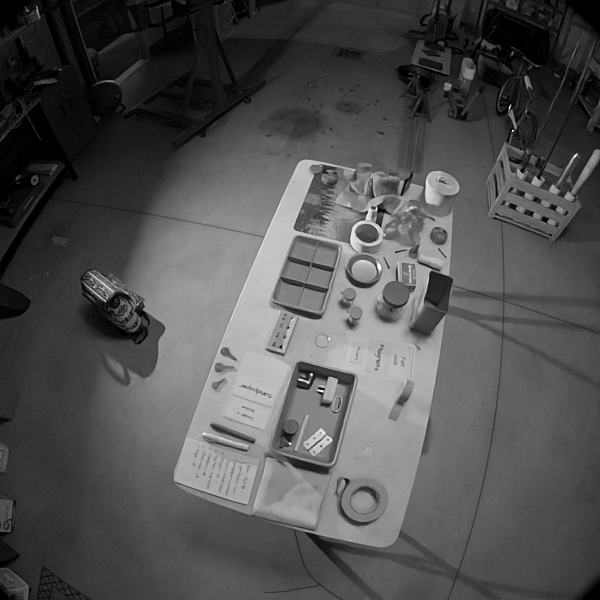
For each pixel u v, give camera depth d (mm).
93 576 1247
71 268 2052
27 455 1517
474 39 3862
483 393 1684
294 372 950
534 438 1555
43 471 1487
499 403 1655
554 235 2055
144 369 1764
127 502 1457
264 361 1013
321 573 1325
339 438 876
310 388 975
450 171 2382
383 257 1158
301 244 1179
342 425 895
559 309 1886
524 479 1462
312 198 1270
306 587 1292
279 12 4026
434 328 1009
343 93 2831
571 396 1638
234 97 2610
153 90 2994
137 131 2665
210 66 2212
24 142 1741
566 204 1793
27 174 2255
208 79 3016
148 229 2163
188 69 3163
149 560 1327
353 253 1167
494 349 1787
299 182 1310
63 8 1860
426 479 1510
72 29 2107
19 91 1878
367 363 1006
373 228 1168
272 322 1065
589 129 2902
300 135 2537
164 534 1396
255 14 4010
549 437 1548
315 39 3454
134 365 1773
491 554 1300
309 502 837
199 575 1309
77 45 2291
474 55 3182
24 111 1585
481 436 1586
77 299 1951
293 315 1056
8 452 1505
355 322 1062
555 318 1859
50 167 2180
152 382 1735
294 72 3024
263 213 2192
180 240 2116
